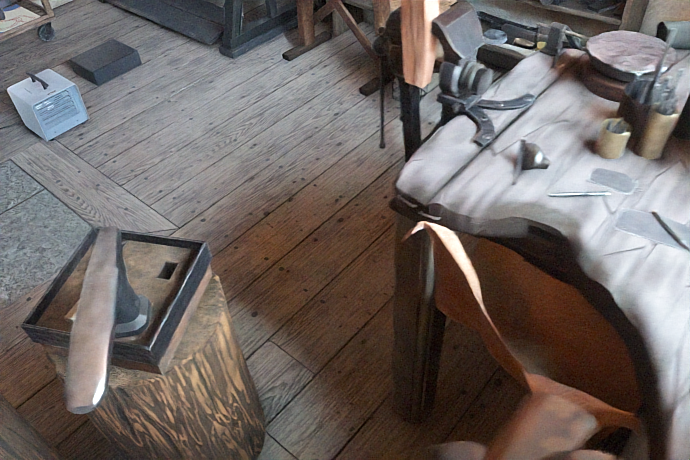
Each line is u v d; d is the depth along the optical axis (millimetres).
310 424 1615
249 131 2643
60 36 3462
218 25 3258
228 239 2152
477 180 976
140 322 1040
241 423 1365
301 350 1790
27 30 3258
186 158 2520
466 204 946
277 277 2007
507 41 2643
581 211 913
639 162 992
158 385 1076
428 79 1113
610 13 2217
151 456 1271
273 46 3223
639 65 1073
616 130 990
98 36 3430
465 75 1071
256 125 2674
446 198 952
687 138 1023
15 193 2407
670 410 672
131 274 1148
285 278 2002
